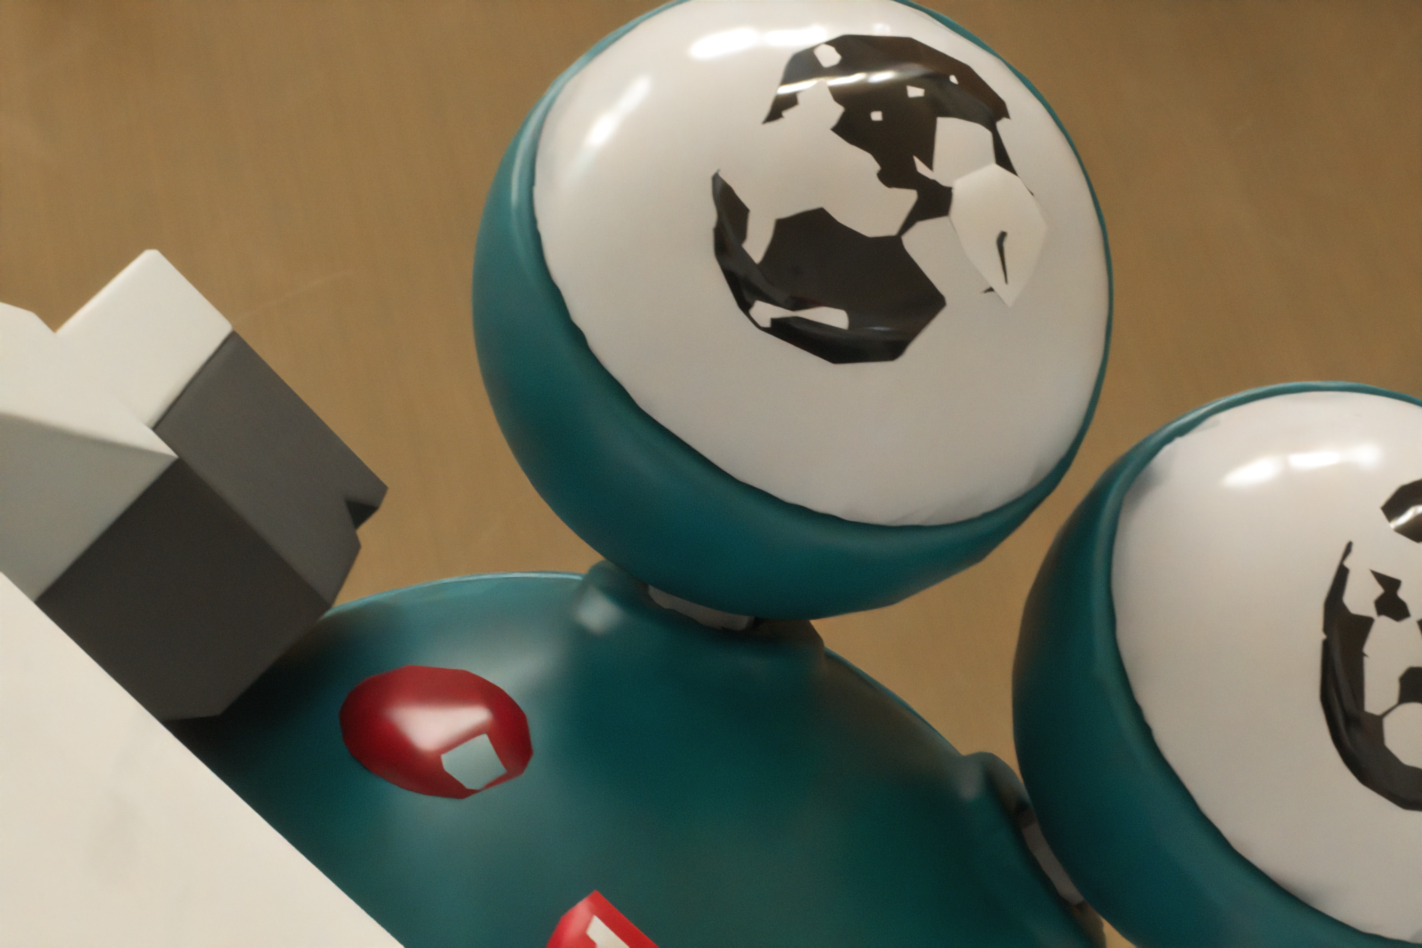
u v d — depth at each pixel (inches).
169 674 3.31
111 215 14.17
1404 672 3.21
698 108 3.25
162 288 3.56
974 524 3.44
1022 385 3.31
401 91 14.25
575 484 3.42
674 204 3.21
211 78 14.43
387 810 3.34
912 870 3.49
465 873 3.25
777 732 3.57
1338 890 3.29
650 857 3.29
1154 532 3.45
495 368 3.48
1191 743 3.31
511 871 3.25
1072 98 13.78
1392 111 13.56
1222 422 3.58
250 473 3.35
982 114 3.31
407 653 3.65
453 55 14.30
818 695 3.72
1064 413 3.44
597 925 3.21
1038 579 3.69
